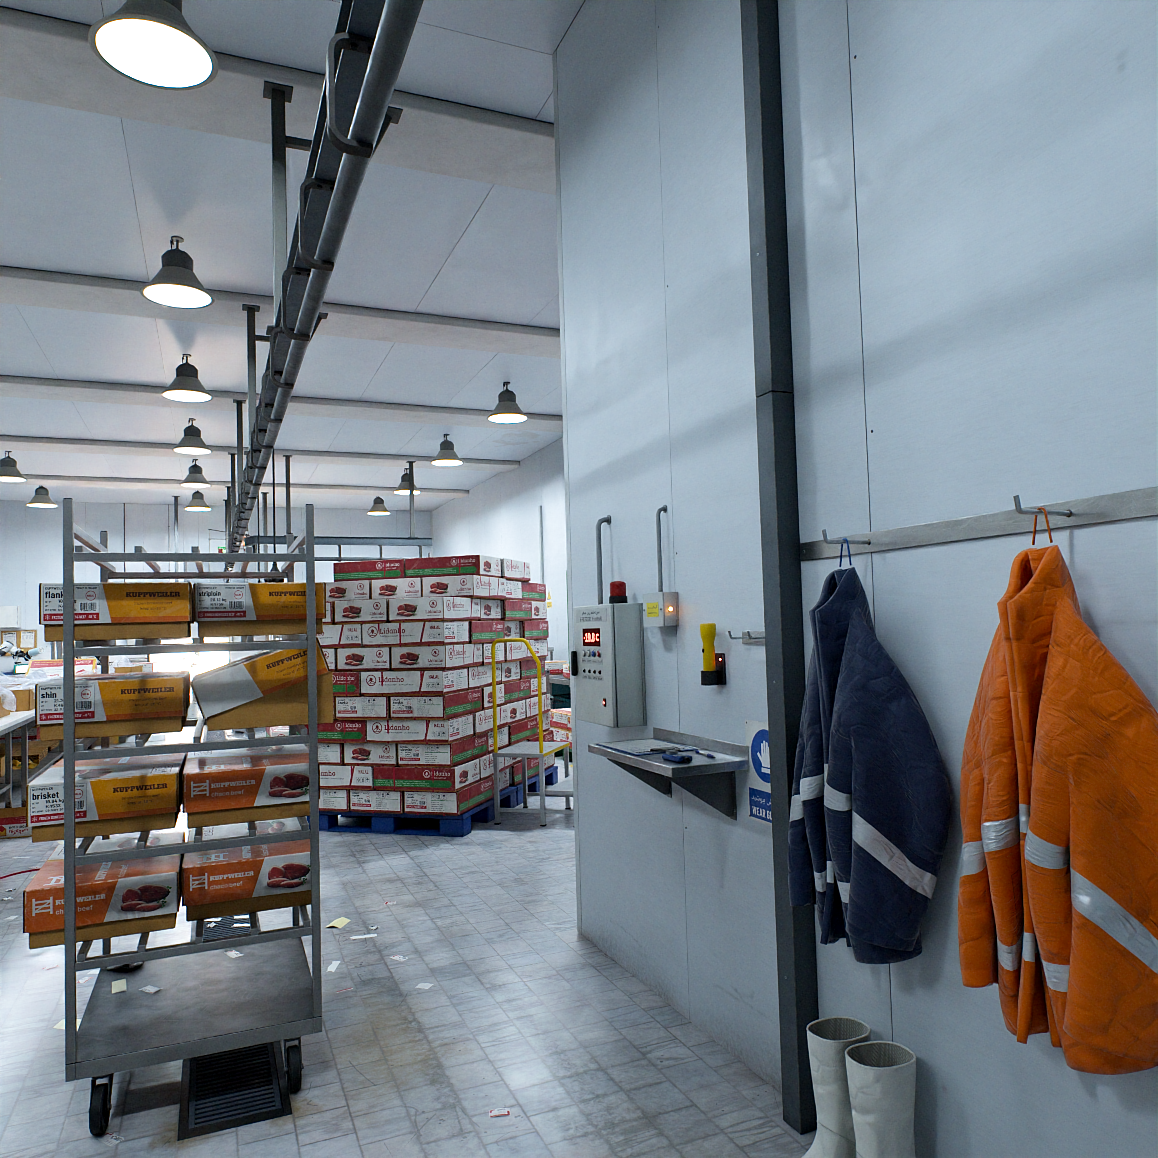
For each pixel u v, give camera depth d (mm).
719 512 2807
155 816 2651
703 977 2927
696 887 2964
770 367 2418
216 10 3749
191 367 8237
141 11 3247
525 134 4622
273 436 4725
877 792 1948
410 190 5334
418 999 3259
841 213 2254
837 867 2022
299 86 4160
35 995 3396
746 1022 2693
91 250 6020
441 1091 2603
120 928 2566
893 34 2077
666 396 3124
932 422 1979
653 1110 2467
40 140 4680
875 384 2146
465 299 7122
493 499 15411
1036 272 1726
